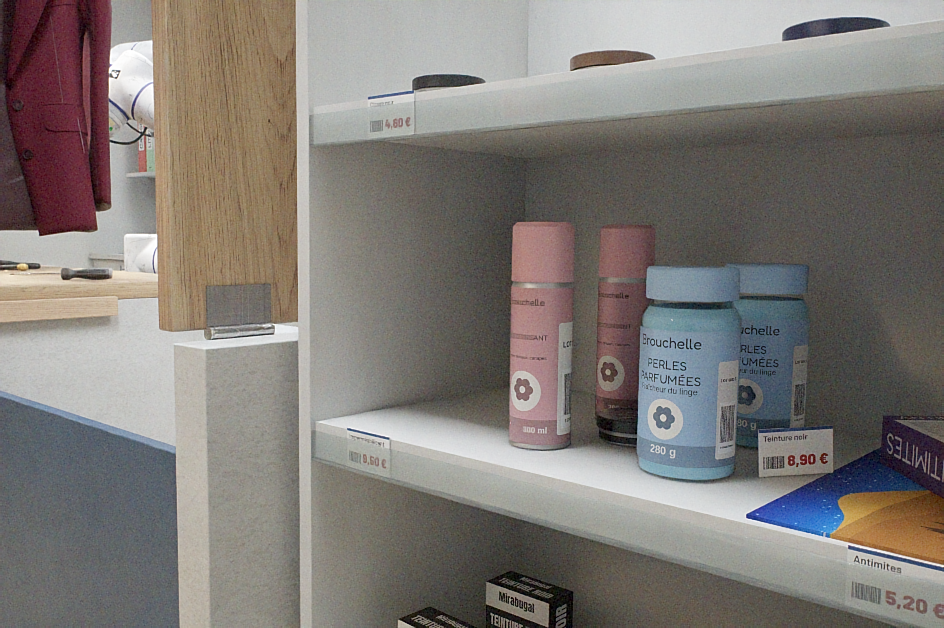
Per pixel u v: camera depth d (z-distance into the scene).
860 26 0.582
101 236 5.113
